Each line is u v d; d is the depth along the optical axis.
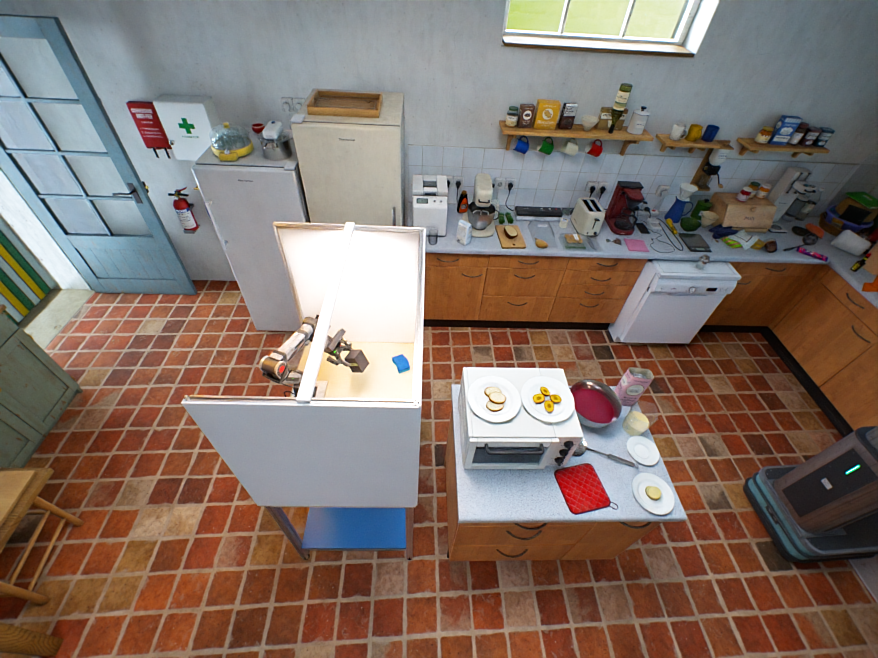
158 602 2.050
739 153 3.016
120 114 2.728
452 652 1.973
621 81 2.656
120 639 1.942
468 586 2.172
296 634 1.990
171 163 2.978
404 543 2.096
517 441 1.523
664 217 3.270
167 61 2.515
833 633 2.110
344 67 2.561
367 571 2.194
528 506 1.611
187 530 2.288
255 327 3.294
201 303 3.562
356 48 2.489
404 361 2.095
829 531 2.167
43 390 2.559
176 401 2.864
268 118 2.769
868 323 2.749
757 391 3.206
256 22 2.383
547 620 2.084
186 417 2.782
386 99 2.512
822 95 2.747
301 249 1.765
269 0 2.311
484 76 2.616
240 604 2.062
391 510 2.207
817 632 2.109
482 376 1.720
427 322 3.470
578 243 2.925
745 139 2.913
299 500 1.549
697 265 2.888
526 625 2.064
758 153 3.029
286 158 2.453
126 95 2.646
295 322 3.259
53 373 2.626
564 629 2.061
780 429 2.970
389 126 2.214
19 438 2.410
